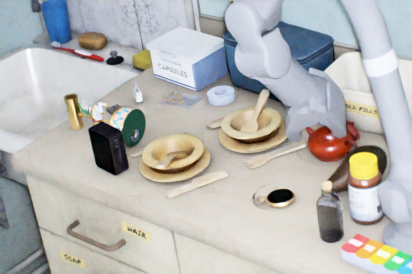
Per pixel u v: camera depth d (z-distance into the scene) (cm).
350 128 190.9
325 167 188.3
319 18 220.2
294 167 189.7
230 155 196.5
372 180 167.7
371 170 167.1
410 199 156.4
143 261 198.0
